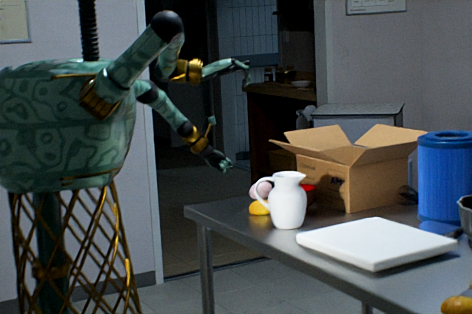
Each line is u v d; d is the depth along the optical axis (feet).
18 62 13.118
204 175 23.889
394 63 16.517
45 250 6.902
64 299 6.752
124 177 14.218
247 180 22.924
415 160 17.116
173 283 14.771
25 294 7.299
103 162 6.686
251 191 8.469
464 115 15.951
